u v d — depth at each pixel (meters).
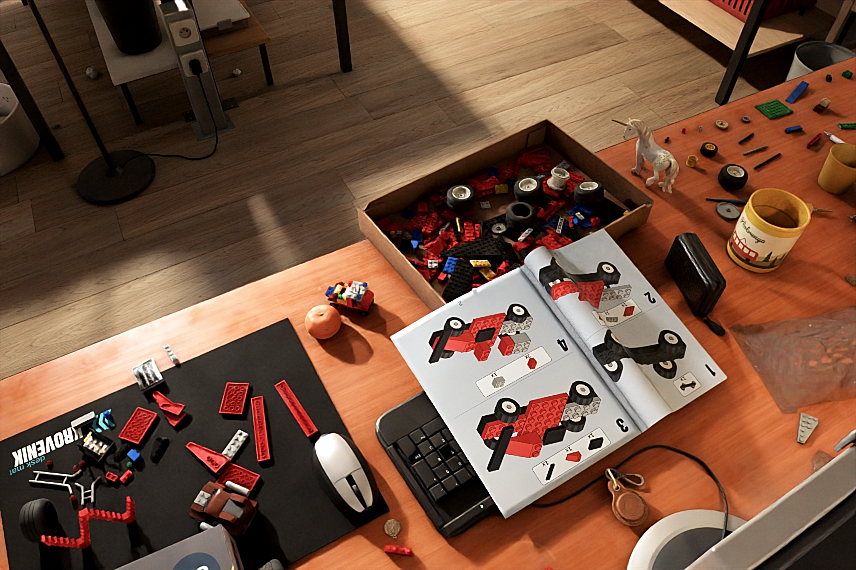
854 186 1.138
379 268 1.018
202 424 0.843
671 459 0.812
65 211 2.159
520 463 0.783
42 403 0.866
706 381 0.864
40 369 0.901
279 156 2.330
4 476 0.795
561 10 3.001
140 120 2.451
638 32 2.877
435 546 0.746
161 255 2.027
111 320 1.866
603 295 0.919
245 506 0.729
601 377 0.851
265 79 2.646
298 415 0.849
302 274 1.011
